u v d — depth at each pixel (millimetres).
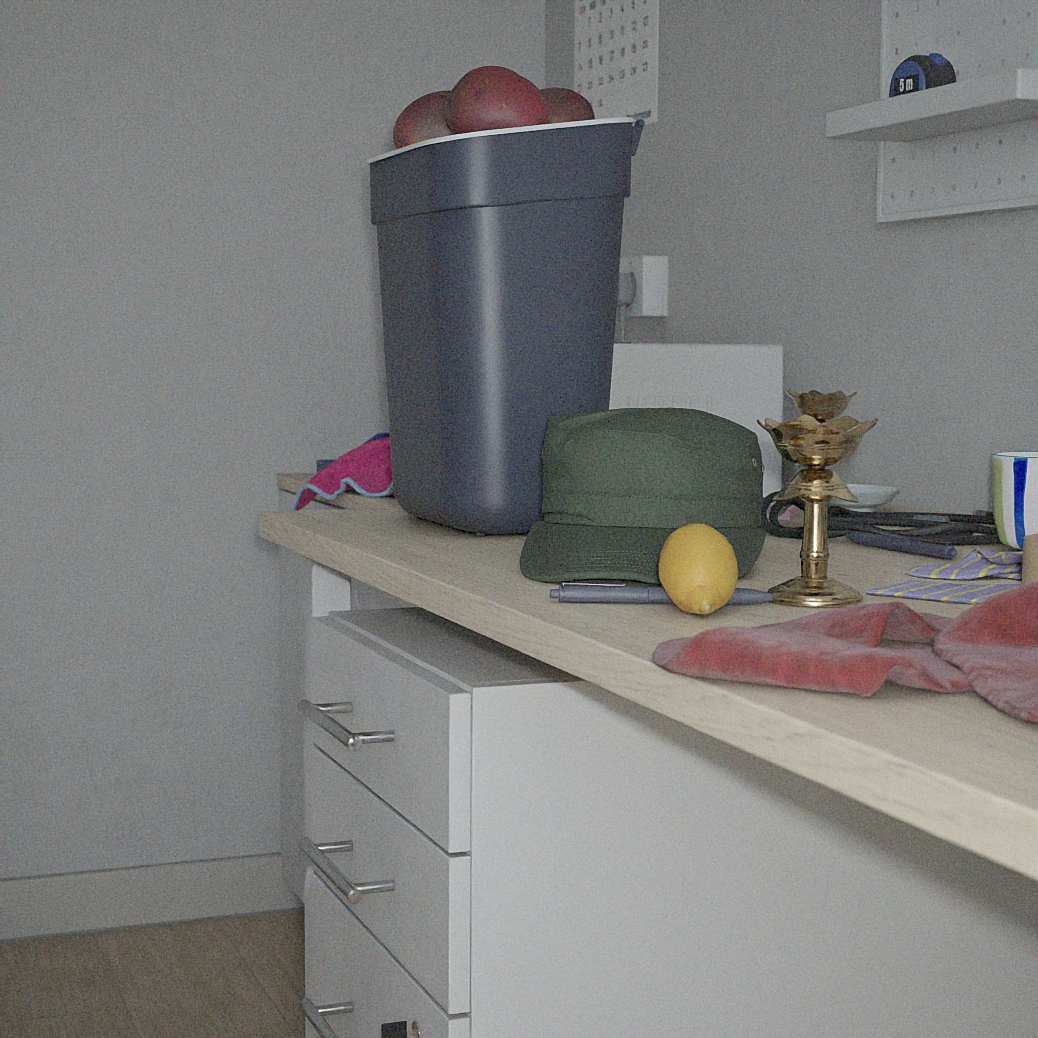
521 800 1385
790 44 2192
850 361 2084
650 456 1312
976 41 1798
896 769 734
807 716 816
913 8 1899
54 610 2731
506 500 1559
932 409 1933
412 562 1390
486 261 1531
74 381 2711
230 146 2762
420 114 1684
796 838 1476
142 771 2802
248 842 2873
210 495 2800
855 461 2081
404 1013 1491
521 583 1270
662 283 2524
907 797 727
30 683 2728
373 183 1689
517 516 1568
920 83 1772
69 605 2739
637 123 1600
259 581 2840
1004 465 1471
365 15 2818
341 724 1650
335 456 2865
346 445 2870
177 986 2547
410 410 1647
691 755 1434
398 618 1708
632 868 1425
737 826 1455
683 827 1438
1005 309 1809
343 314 2849
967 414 1874
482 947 1385
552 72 2901
